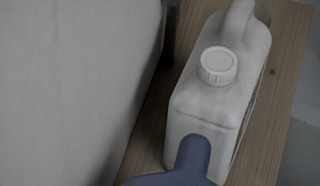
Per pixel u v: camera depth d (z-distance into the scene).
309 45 1.578
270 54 1.081
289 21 1.120
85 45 0.597
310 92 1.509
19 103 0.463
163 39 1.058
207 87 0.813
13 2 0.404
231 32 0.830
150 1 0.857
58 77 0.540
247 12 0.831
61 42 0.523
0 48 0.403
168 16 0.970
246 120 0.954
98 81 0.685
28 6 0.431
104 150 0.815
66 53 0.544
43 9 0.461
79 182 0.722
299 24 1.118
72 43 0.554
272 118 1.016
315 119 1.480
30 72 0.469
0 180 0.466
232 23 0.827
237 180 0.957
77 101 0.621
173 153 0.916
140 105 1.003
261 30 0.883
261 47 0.878
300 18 1.125
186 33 1.096
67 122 0.605
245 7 0.832
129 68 0.836
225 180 0.939
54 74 0.527
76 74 0.592
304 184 1.663
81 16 0.559
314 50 1.570
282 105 1.030
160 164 0.965
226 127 0.831
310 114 1.484
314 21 1.618
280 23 1.117
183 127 0.863
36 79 0.486
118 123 0.861
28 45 0.450
